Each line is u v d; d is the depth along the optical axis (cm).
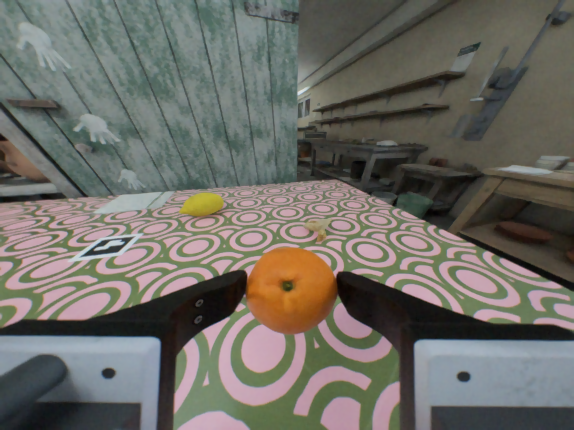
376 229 35.7
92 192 62.6
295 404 12.6
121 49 44.6
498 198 139.4
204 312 7.6
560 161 89.1
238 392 13.2
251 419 12.0
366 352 15.6
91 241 31.5
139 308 6.2
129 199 50.5
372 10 176.3
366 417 12.1
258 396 13.0
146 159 61.1
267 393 13.2
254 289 8.7
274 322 8.0
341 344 16.2
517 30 115.0
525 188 84.1
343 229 35.7
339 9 175.0
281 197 53.4
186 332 6.8
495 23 123.4
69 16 39.6
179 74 50.5
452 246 30.4
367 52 230.3
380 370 14.4
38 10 38.0
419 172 153.2
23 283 22.7
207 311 7.7
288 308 7.6
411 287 22.3
